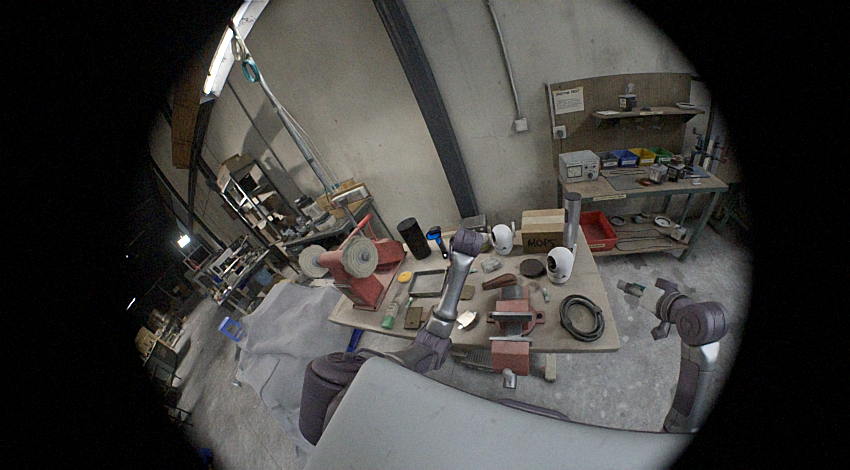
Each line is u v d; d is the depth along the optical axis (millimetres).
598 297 495
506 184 1612
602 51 708
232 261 3293
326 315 1426
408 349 371
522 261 697
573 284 563
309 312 1395
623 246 1146
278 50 1052
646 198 1237
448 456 71
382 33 951
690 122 706
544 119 1151
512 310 456
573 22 652
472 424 79
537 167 1422
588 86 851
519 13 714
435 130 1303
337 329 1424
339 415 102
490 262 731
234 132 1799
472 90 1149
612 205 1408
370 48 1039
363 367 127
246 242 3614
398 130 1498
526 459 60
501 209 1808
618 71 750
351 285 721
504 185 1624
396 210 2171
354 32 954
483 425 78
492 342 417
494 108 1201
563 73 897
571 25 670
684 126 713
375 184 1976
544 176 1455
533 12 686
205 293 6876
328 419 132
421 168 1718
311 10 813
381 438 86
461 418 83
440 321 474
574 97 931
